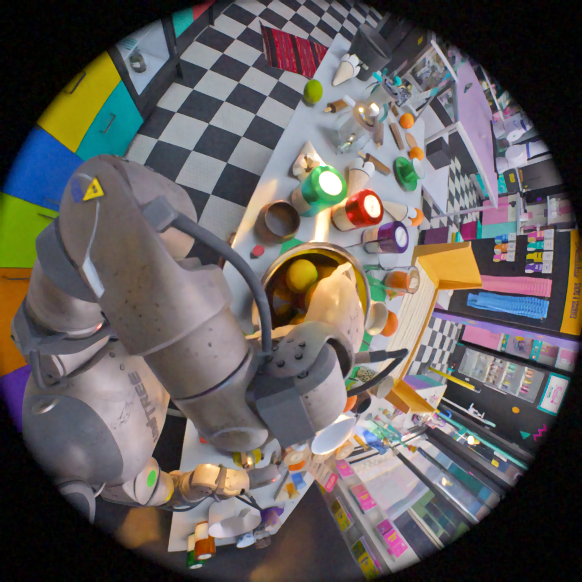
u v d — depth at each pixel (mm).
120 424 137
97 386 126
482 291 1331
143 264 52
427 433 1876
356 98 393
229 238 429
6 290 356
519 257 1028
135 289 52
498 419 1932
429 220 2002
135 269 51
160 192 69
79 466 88
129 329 55
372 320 397
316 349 99
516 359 2013
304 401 77
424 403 1111
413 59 656
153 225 55
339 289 152
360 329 171
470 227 2229
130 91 550
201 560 303
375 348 502
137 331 55
